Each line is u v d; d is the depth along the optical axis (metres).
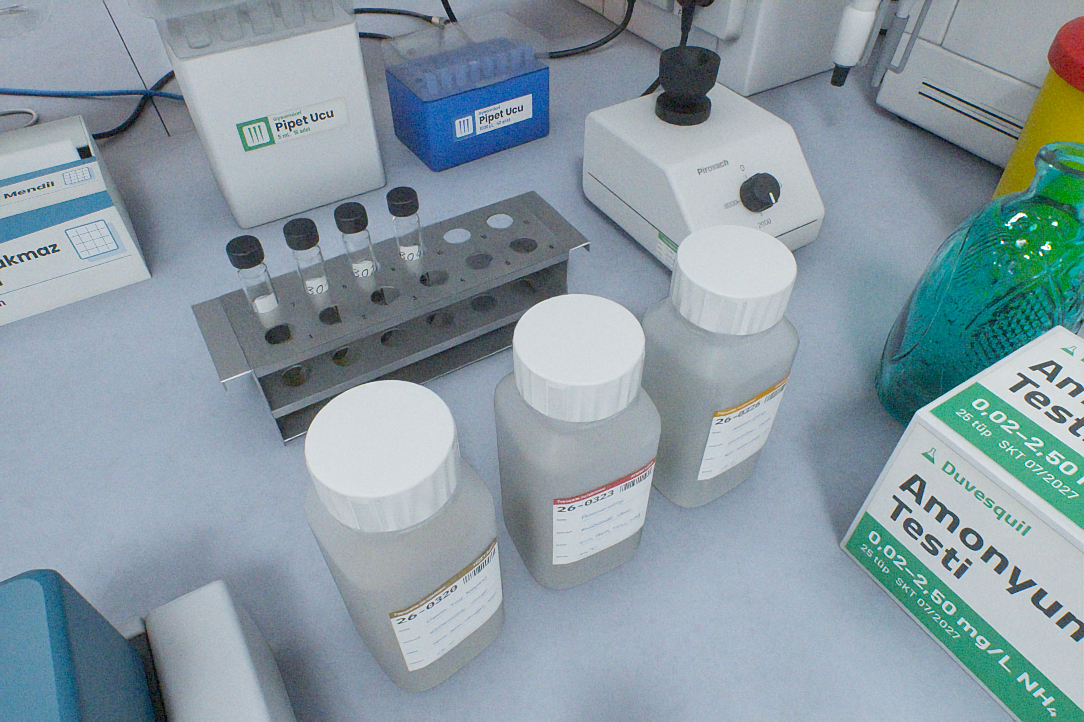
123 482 0.409
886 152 0.651
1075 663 0.278
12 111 0.714
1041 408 0.297
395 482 0.234
